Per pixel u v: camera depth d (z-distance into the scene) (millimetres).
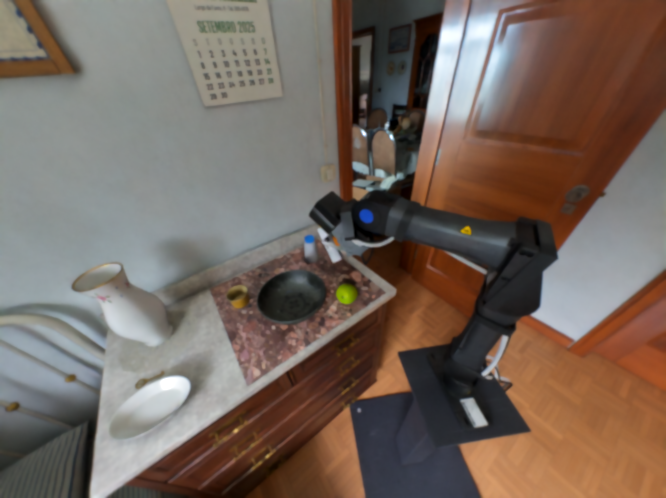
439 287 1761
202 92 586
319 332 659
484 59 990
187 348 655
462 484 994
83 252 615
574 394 1233
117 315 555
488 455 1070
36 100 454
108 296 529
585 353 1352
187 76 562
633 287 1084
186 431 496
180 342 672
